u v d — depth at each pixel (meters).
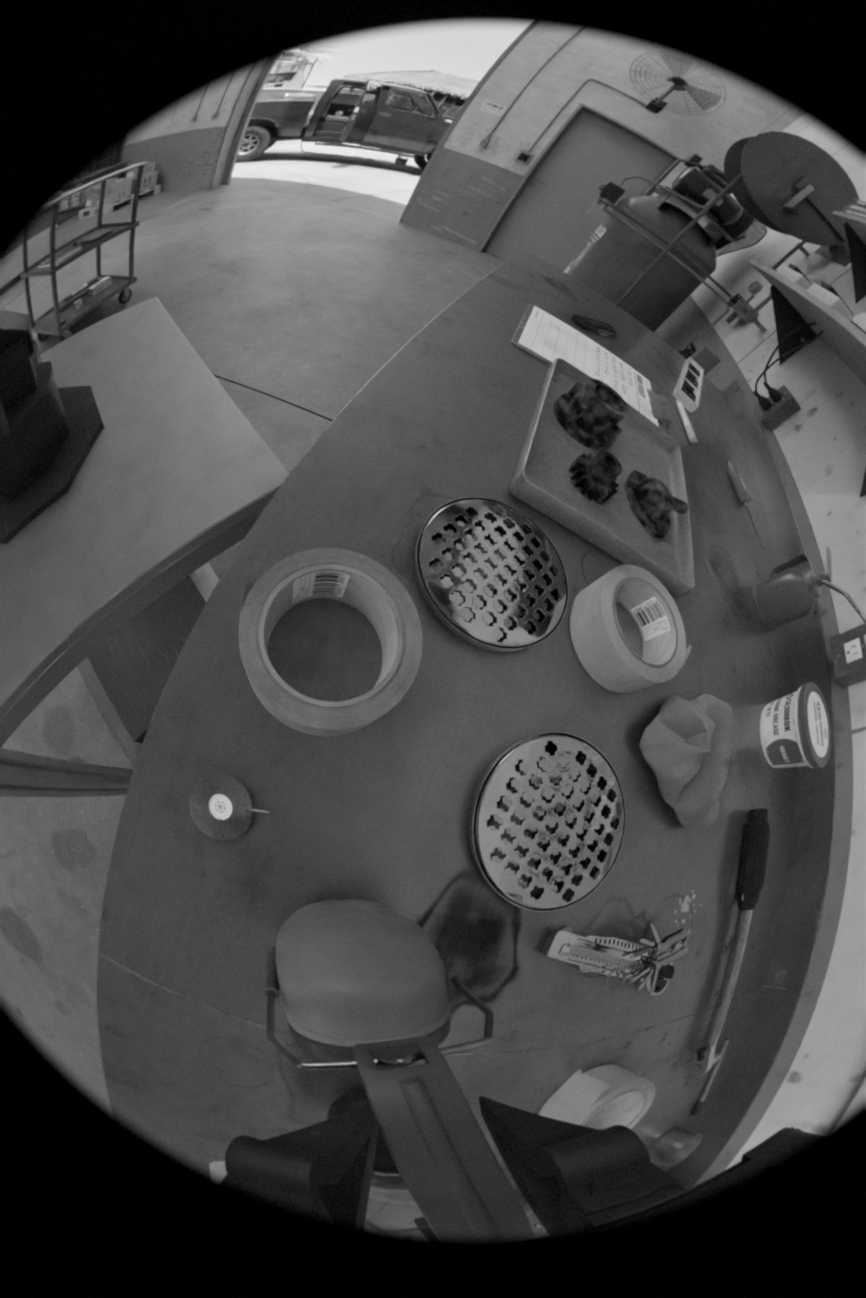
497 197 2.239
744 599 0.545
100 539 0.232
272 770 0.224
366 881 0.223
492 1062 0.194
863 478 0.475
